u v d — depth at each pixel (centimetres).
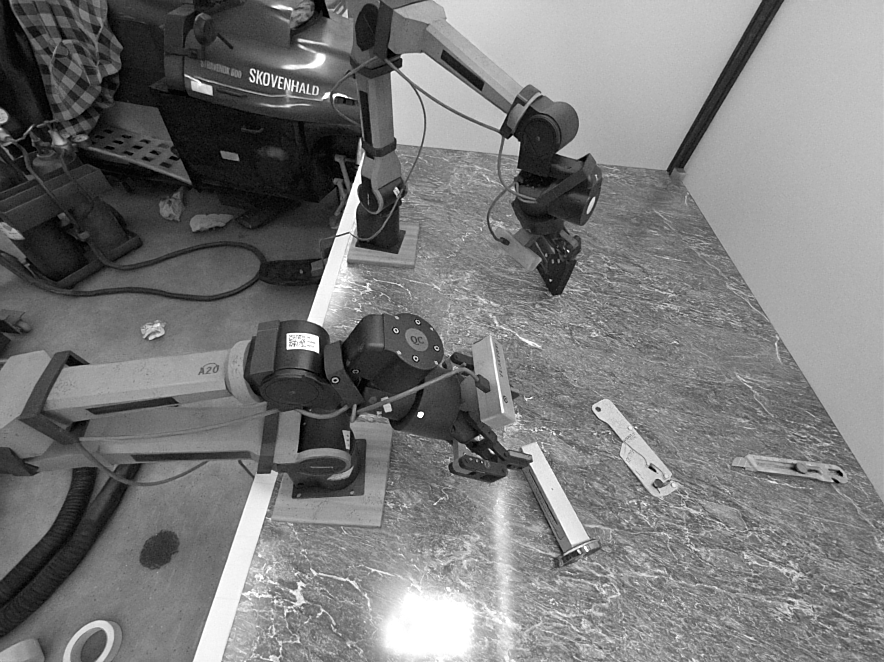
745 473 60.9
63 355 34.6
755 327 80.7
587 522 54.7
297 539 50.7
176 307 177.2
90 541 116.3
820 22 76.4
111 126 192.0
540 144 49.2
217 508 127.4
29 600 105.3
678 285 87.0
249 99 144.0
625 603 49.1
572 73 100.5
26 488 126.9
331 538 51.1
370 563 49.7
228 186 180.4
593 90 103.3
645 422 65.1
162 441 39.7
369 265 83.6
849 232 67.8
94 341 163.0
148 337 166.2
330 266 82.9
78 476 125.0
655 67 98.6
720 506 57.4
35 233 160.2
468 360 47.6
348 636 45.0
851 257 67.1
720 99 100.9
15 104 178.2
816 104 75.8
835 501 59.2
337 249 86.4
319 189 177.7
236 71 141.7
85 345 161.5
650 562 52.1
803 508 58.1
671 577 51.2
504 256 88.7
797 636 48.2
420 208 97.7
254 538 50.7
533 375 69.3
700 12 89.8
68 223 175.3
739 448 63.4
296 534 51.1
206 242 205.3
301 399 34.3
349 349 33.6
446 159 113.6
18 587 108.2
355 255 83.3
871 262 64.0
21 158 160.5
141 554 117.7
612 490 57.7
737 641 47.5
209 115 150.3
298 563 49.1
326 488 52.8
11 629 103.9
